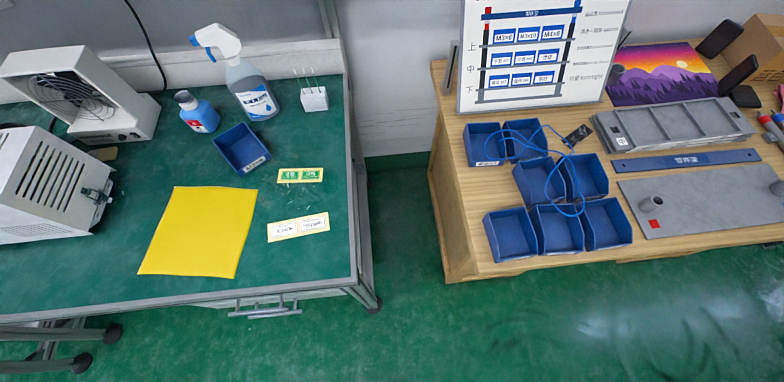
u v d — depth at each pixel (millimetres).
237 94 723
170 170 753
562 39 763
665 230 699
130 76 817
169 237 674
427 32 892
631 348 1231
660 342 1240
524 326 1271
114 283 631
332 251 658
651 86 902
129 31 791
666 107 830
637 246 688
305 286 626
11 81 626
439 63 956
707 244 689
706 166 781
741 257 1394
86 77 632
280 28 829
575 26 749
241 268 643
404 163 1563
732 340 1242
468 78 796
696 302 1308
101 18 754
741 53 907
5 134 559
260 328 1274
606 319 1280
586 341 1244
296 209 703
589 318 1282
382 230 1466
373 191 1560
